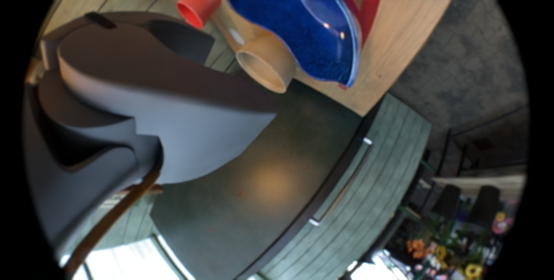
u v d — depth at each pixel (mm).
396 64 184
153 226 716
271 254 420
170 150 55
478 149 582
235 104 56
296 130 523
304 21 213
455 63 461
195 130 52
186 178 86
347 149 468
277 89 415
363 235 955
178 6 263
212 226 495
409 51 146
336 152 469
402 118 1132
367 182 1085
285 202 464
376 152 1129
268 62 283
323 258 975
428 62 652
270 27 206
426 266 576
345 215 1055
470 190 432
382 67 213
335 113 505
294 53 228
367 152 460
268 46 287
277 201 471
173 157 60
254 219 470
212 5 283
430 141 1208
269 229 448
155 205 592
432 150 1258
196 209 531
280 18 204
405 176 992
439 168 789
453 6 238
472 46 279
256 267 413
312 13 205
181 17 345
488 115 371
